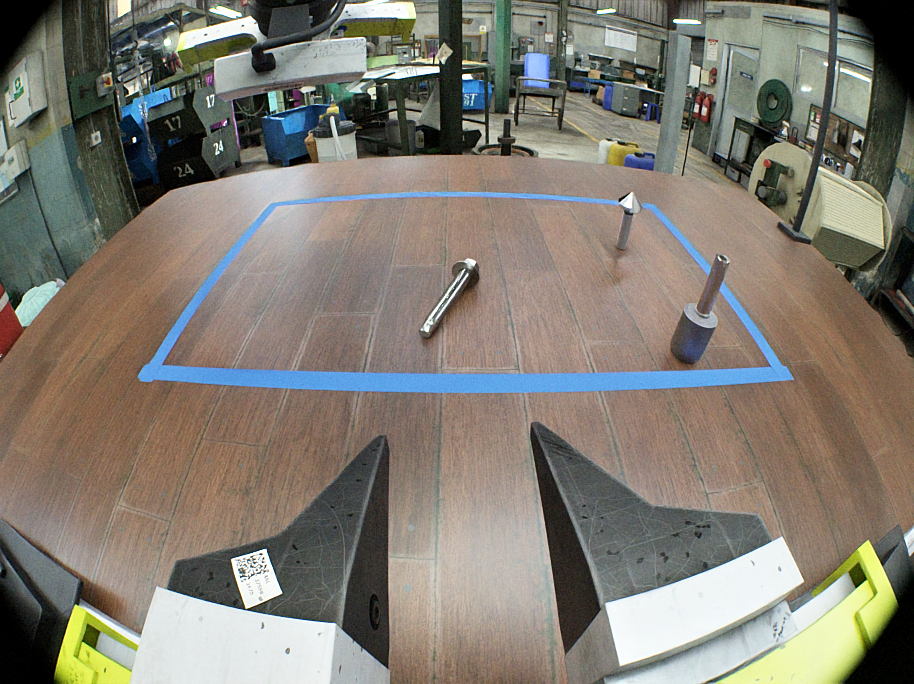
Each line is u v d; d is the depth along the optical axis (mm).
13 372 270
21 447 196
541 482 94
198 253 447
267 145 3738
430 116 3452
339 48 174
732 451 220
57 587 105
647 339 310
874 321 335
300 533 67
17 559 102
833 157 2299
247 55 158
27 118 890
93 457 209
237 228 496
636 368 285
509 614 159
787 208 931
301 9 160
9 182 1159
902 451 174
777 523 171
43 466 190
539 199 537
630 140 4800
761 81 3076
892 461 172
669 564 51
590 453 231
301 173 672
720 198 627
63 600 100
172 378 278
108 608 127
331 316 336
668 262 411
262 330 324
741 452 218
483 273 384
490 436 244
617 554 55
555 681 129
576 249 425
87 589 130
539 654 141
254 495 207
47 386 260
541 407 260
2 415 218
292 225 487
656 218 509
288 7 157
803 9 1705
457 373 285
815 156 416
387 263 401
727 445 224
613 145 3025
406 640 149
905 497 139
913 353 1398
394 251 420
